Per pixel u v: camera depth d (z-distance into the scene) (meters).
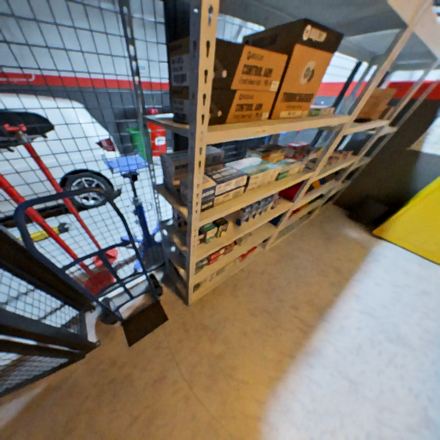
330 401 1.002
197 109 0.353
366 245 2.068
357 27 0.760
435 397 1.029
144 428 0.902
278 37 0.524
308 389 1.040
